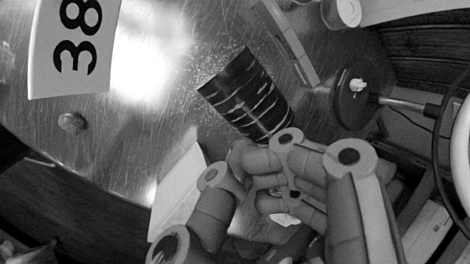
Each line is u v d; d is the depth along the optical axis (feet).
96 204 3.377
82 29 0.397
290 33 0.692
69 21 0.338
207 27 0.674
